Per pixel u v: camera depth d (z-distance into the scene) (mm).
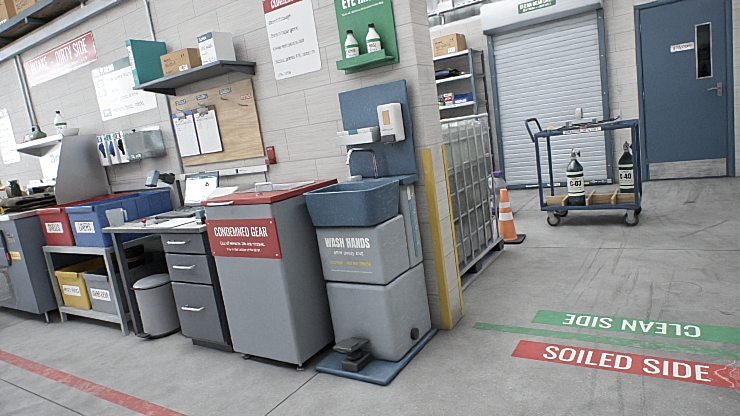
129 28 3502
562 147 6213
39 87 4422
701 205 4350
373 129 2416
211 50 2802
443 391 2006
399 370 2204
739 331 2130
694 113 5446
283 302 2285
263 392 2213
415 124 2410
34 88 4478
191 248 2606
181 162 3513
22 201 3709
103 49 3738
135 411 2213
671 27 5389
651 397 1768
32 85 4480
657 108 5629
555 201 4512
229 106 3088
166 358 2748
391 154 2467
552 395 1869
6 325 3835
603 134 5928
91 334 3333
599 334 2289
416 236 2430
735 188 4804
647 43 5544
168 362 2691
